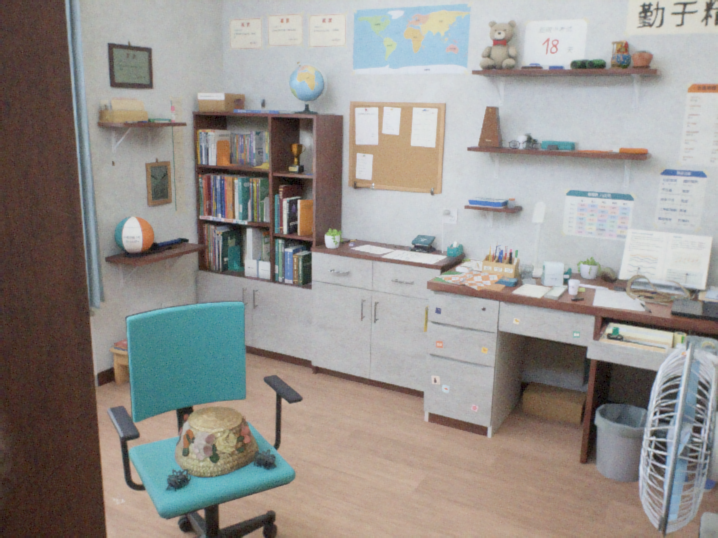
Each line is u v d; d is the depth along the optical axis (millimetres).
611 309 2833
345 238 4087
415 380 3641
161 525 2528
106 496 2707
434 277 3307
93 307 3654
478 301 3124
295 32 4004
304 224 3944
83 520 784
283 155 3986
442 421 3379
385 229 3975
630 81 3180
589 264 3321
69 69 687
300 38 3995
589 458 3090
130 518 2567
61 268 711
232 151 4216
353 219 4068
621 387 3488
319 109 4030
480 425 3279
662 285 3115
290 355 4080
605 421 2878
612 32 3176
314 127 3701
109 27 3504
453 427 3355
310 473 2911
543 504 2719
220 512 2617
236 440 2119
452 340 3230
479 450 3141
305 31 3971
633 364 2543
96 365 3717
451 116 3641
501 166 3562
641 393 3444
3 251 653
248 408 3523
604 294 3064
